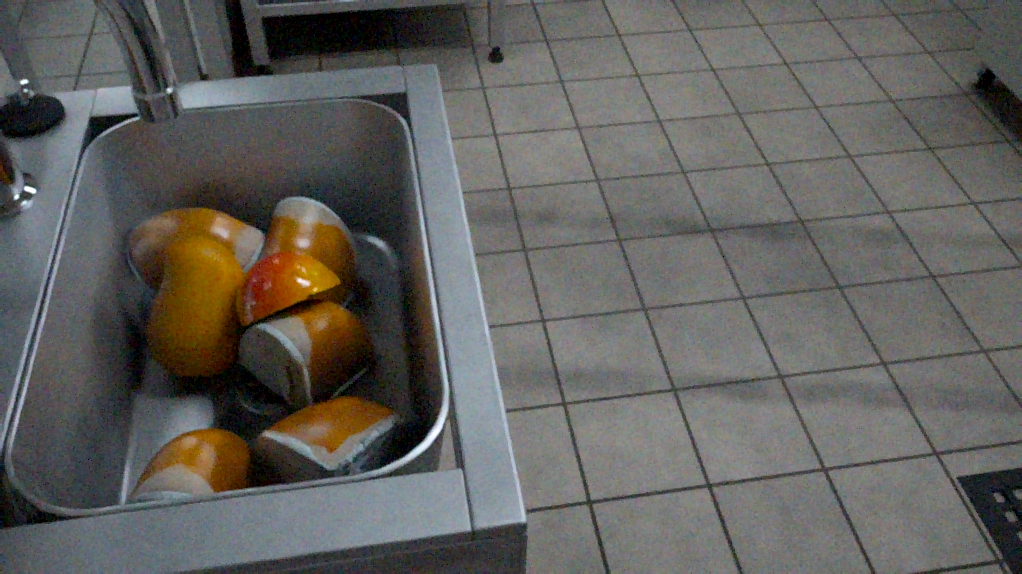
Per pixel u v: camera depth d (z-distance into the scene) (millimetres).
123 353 692
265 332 633
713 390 1636
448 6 2579
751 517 1458
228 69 2142
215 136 749
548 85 2309
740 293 1806
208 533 472
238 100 744
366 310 763
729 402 1618
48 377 566
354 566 481
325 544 469
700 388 1638
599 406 1607
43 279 599
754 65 2389
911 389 1644
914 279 1842
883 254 1892
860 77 2357
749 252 1889
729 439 1562
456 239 631
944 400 1628
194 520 477
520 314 1758
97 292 665
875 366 1681
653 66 2378
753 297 1799
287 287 635
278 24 2496
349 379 698
